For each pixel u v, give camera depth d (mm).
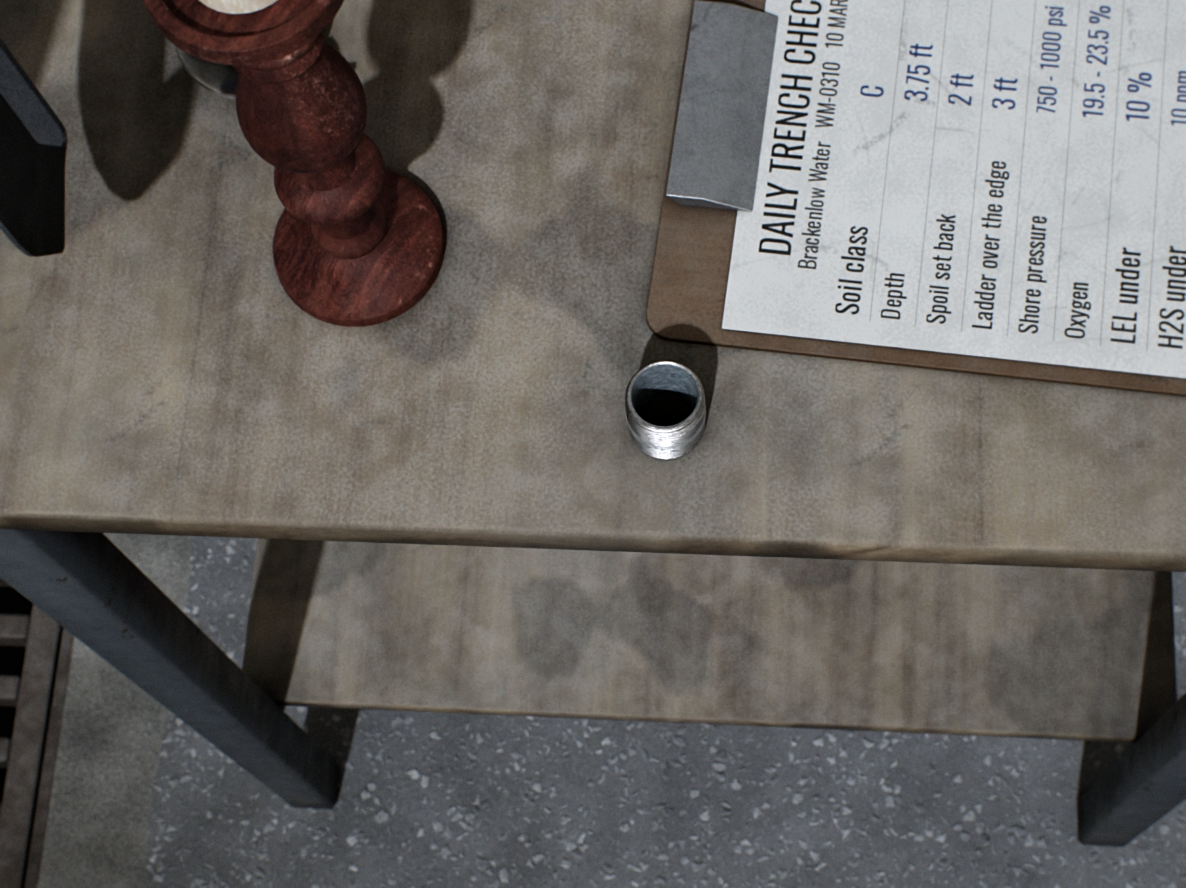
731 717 1422
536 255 878
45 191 785
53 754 1701
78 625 1086
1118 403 838
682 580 1458
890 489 832
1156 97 880
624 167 890
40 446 864
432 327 870
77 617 1068
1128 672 1414
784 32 903
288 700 1448
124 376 872
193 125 912
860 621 1439
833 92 891
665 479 840
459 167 896
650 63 907
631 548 849
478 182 892
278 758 1461
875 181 875
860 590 1447
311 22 660
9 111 744
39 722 1713
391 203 874
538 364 861
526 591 1463
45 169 784
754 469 838
